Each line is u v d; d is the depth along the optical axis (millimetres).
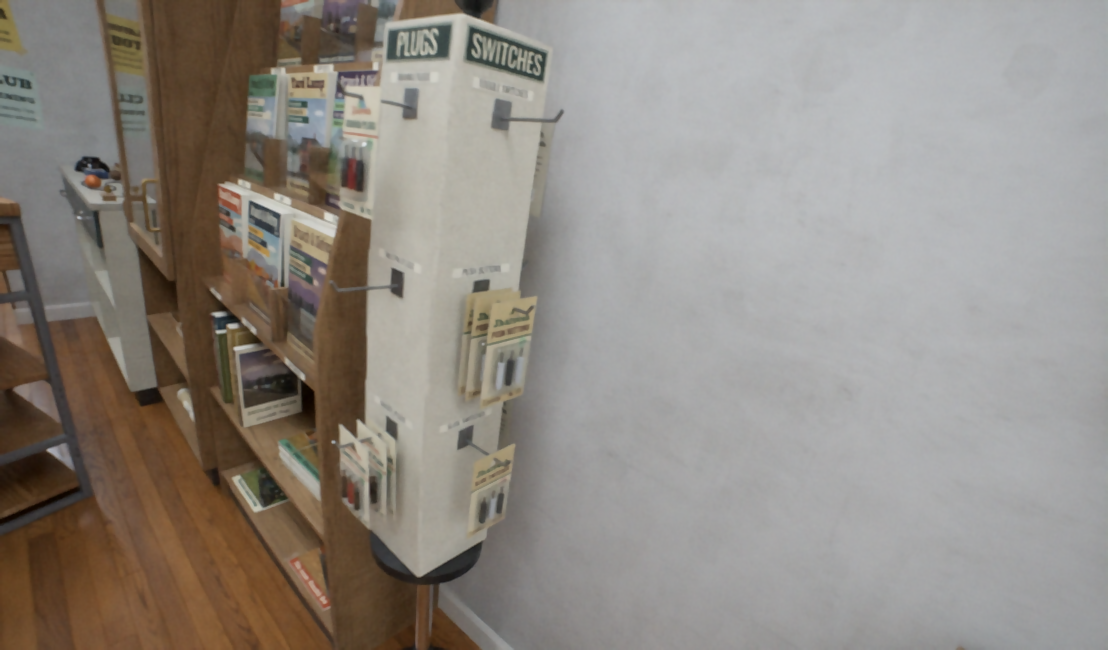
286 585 1370
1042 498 493
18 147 2303
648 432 832
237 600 1289
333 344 864
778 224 635
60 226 2520
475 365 641
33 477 1472
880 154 539
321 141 1038
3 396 1537
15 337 2386
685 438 788
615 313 832
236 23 1206
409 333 642
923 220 524
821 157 583
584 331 882
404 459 712
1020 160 458
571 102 808
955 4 467
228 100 1261
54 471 1511
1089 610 484
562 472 981
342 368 896
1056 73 431
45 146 2370
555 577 1056
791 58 580
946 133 493
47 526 1384
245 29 1226
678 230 731
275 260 1060
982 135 473
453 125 528
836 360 617
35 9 2194
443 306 612
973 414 523
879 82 524
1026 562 511
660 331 783
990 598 539
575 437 941
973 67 467
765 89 609
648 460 842
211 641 1166
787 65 585
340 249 811
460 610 1328
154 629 1164
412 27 534
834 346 616
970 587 551
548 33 810
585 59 774
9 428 1400
